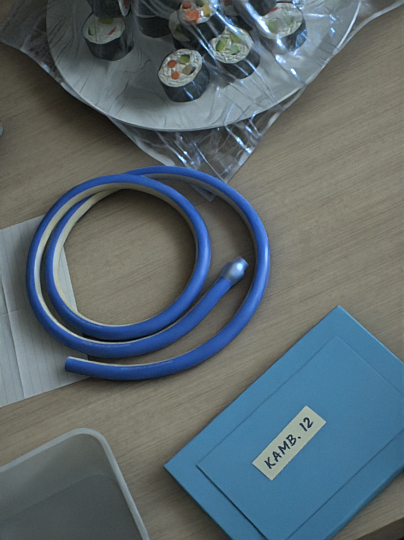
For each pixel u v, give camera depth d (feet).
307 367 4.133
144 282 4.419
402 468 3.968
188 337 4.306
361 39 4.618
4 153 4.743
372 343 4.123
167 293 4.385
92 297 4.438
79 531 4.122
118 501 4.134
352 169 4.424
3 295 4.512
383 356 4.099
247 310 4.255
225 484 4.039
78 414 4.280
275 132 4.542
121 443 4.209
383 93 4.514
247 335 4.265
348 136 4.476
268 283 4.323
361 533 3.936
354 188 4.394
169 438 4.182
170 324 4.338
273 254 4.360
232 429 4.108
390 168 4.395
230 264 4.314
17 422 4.314
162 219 4.500
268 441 4.064
